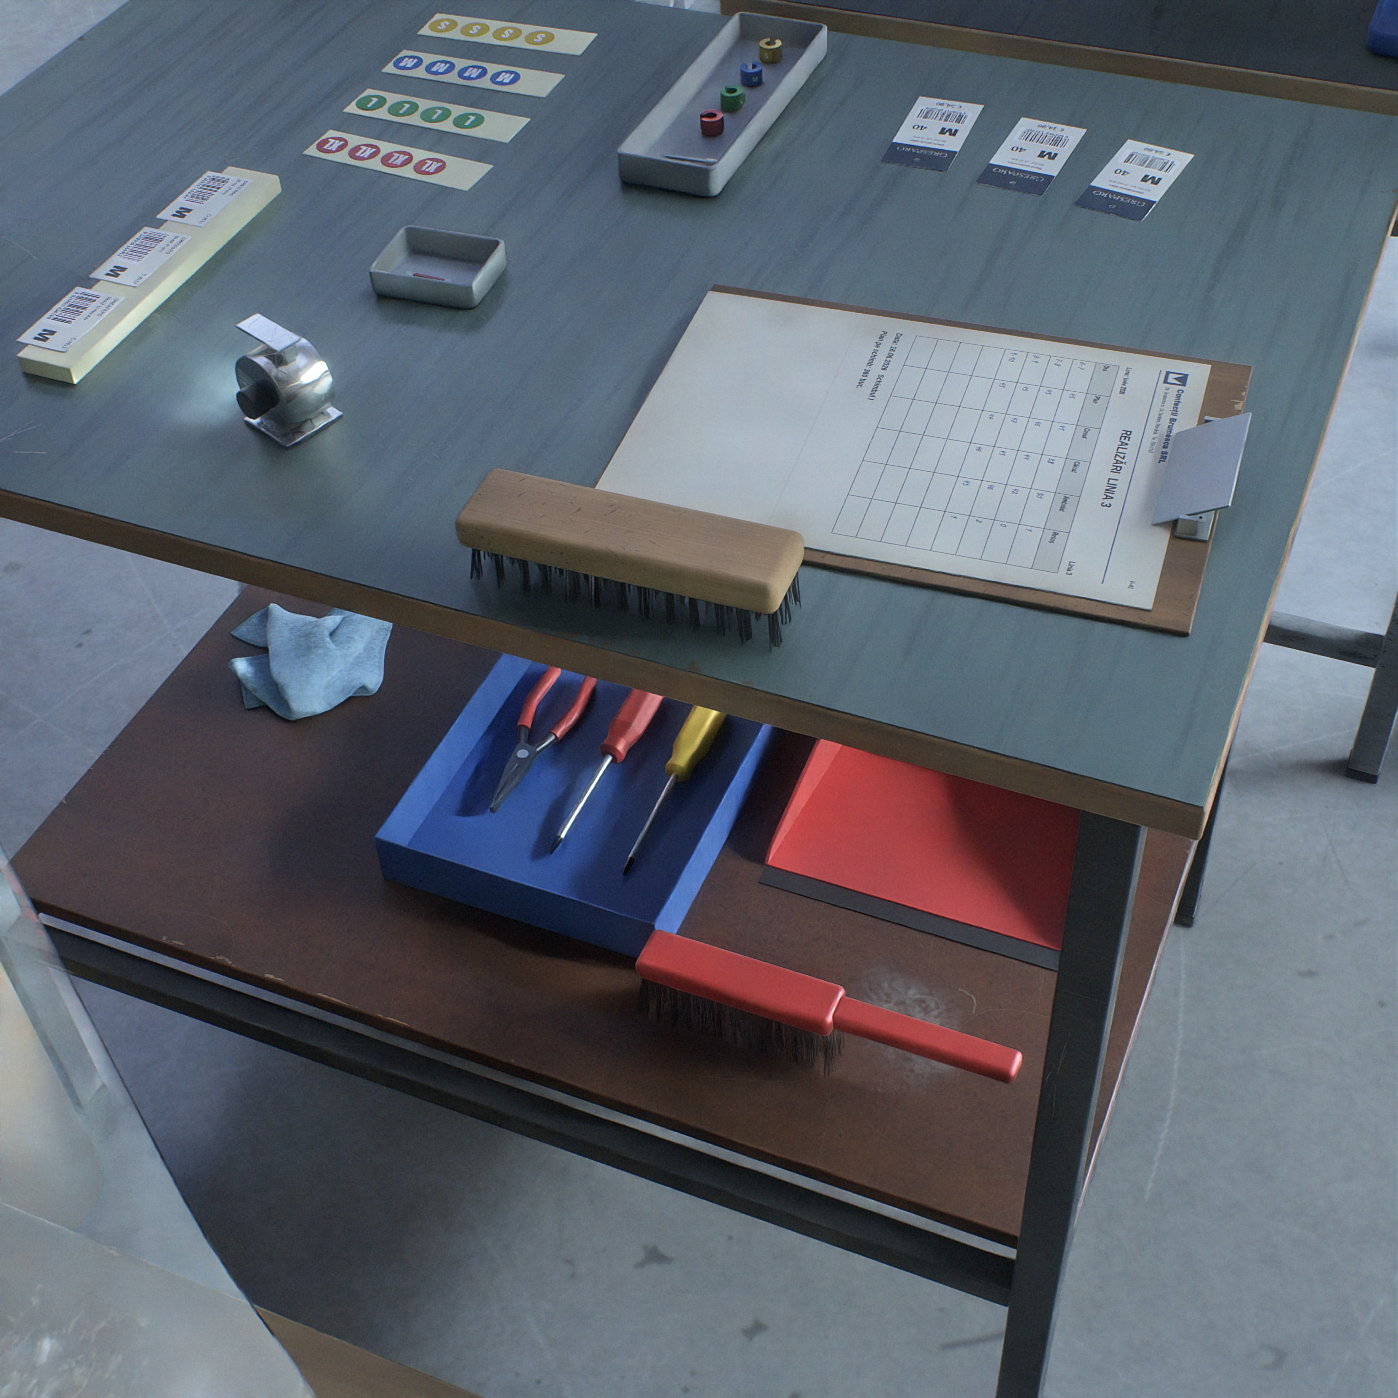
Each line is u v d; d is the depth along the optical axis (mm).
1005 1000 1407
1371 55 1444
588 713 1632
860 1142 1328
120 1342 1393
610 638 939
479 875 1456
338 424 1073
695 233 1197
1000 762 875
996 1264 1283
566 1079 1375
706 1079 1370
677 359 1096
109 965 1494
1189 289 1130
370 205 1238
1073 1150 1120
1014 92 1306
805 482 1012
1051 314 1118
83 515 1029
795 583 940
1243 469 1010
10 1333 1402
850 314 1120
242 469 1048
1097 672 908
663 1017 1409
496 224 1215
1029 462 1016
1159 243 1166
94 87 1370
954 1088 1355
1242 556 962
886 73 1333
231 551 1001
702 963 1360
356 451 1055
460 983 1439
